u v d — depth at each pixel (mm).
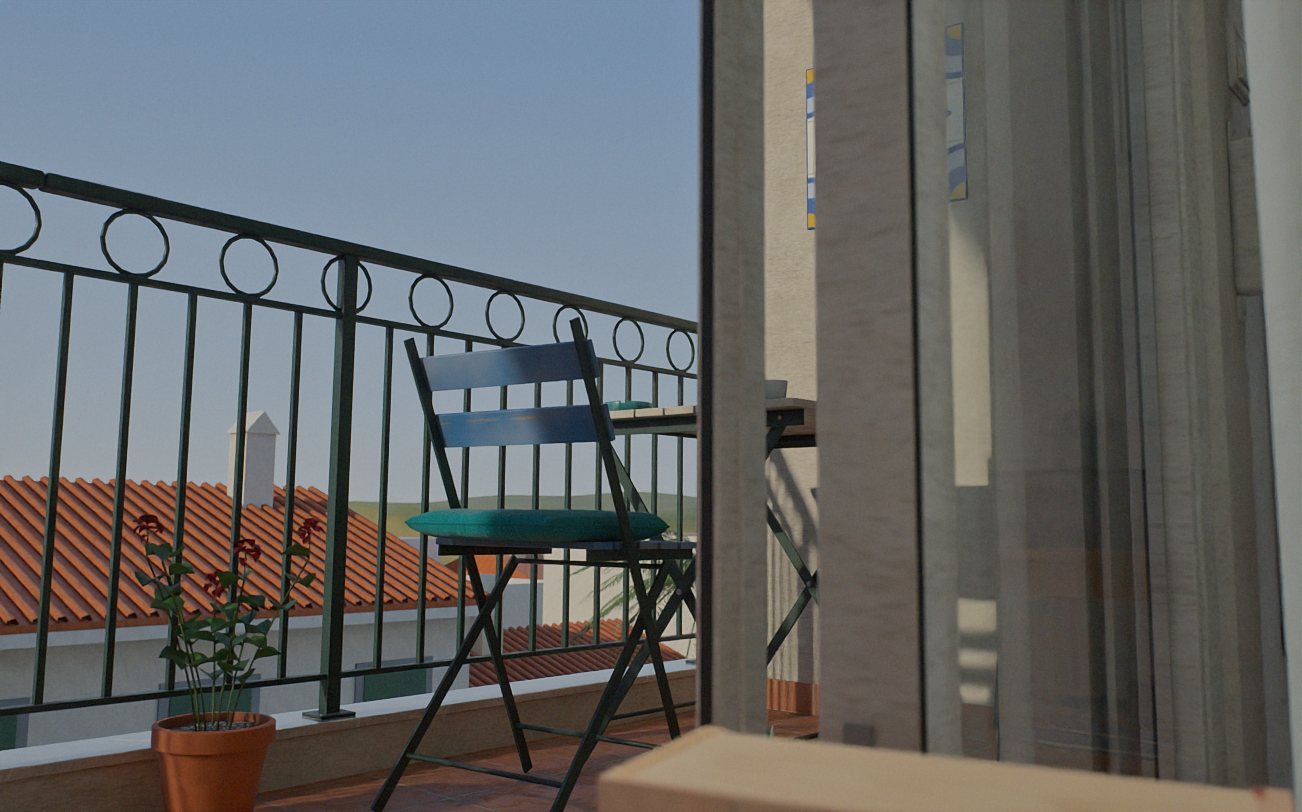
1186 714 1104
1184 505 1124
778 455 3022
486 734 2390
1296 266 612
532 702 2496
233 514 2040
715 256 797
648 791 410
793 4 3137
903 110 697
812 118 3047
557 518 1745
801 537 2948
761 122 837
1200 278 1189
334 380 2233
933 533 681
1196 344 1158
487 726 2393
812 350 2982
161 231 1974
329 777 2096
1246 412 1237
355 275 2263
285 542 2113
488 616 2090
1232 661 1141
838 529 699
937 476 690
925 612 666
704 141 812
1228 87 1283
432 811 1876
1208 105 1209
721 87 811
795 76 3108
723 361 788
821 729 693
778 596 2978
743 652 774
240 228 2071
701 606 773
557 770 2196
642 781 414
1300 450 608
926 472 680
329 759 2098
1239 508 1184
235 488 2044
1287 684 1292
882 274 695
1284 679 1283
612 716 2231
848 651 686
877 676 671
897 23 706
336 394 2224
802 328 3010
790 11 3142
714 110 811
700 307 802
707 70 817
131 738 1911
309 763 2066
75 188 1848
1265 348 1331
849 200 717
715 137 808
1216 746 1108
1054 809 377
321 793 1988
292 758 2041
